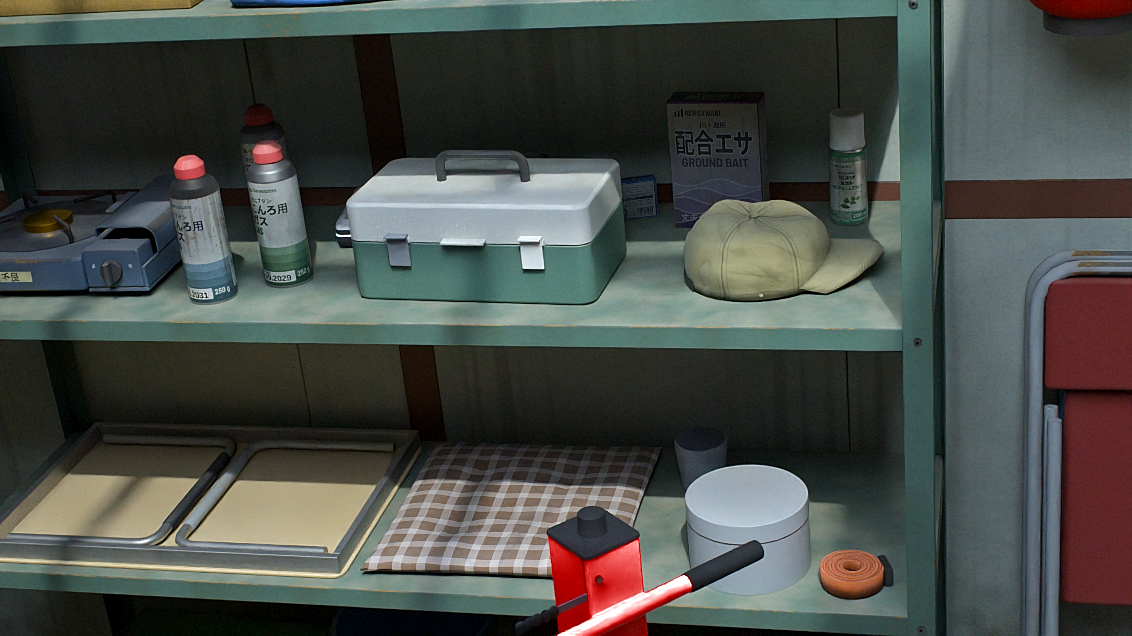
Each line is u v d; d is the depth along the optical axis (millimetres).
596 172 2296
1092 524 2535
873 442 2687
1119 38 2343
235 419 2950
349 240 2507
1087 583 2559
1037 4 2180
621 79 2532
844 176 2380
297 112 2677
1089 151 2418
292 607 3095
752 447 2740
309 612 3090
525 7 2025
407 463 2754
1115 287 2416
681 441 2617
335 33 2094
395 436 2810
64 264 2411
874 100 2458
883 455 2654
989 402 2613
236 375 2911
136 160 2780
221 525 2638
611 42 2512
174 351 2920
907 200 2013
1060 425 2463
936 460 2624
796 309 2168
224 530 2623
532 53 2547
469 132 2624
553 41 2532
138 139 2762
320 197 2728
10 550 2602
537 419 2811
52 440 3061
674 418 2751
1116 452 2500
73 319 2366
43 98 2771
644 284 2288
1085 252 2447
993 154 2451
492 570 2427
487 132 2617
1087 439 2505
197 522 2625
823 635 2576
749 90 2494
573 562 1583
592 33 2513
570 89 2557
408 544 2494
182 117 2727
